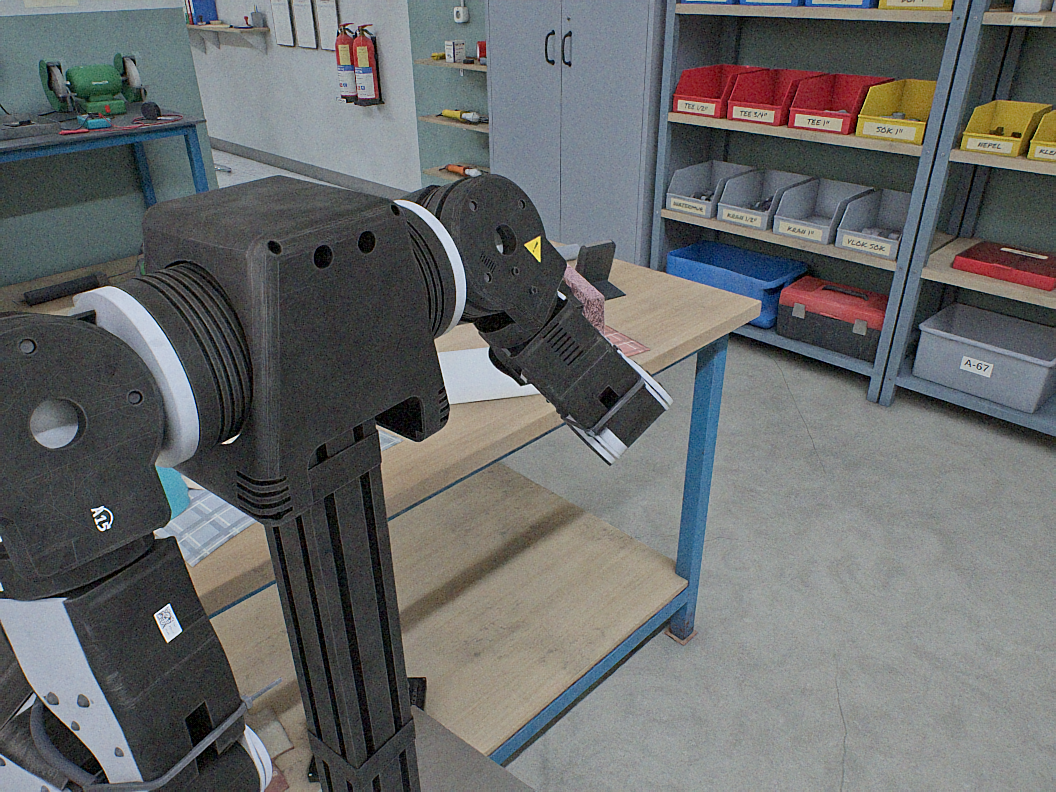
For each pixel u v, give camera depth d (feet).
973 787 4.825
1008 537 6.884
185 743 1.278
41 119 9.713
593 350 2.056
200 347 1.278
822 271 10.442
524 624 5.261
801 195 9.382
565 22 10.178
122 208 11.841
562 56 10.226
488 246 1.770
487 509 6.371
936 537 6.898
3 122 9.827
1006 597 6.243
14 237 10.974
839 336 9.139
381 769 2.108
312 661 1.934
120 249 12.017
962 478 7.668
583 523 6.194
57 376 1.125
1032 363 7.762
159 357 1.225
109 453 1.175
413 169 15.919
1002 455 8.008
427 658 5.016
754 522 7.118
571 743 5.137
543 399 3.633
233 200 1.460
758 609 6.168
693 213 9.880
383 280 1.468
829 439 8.321
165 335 1.246
